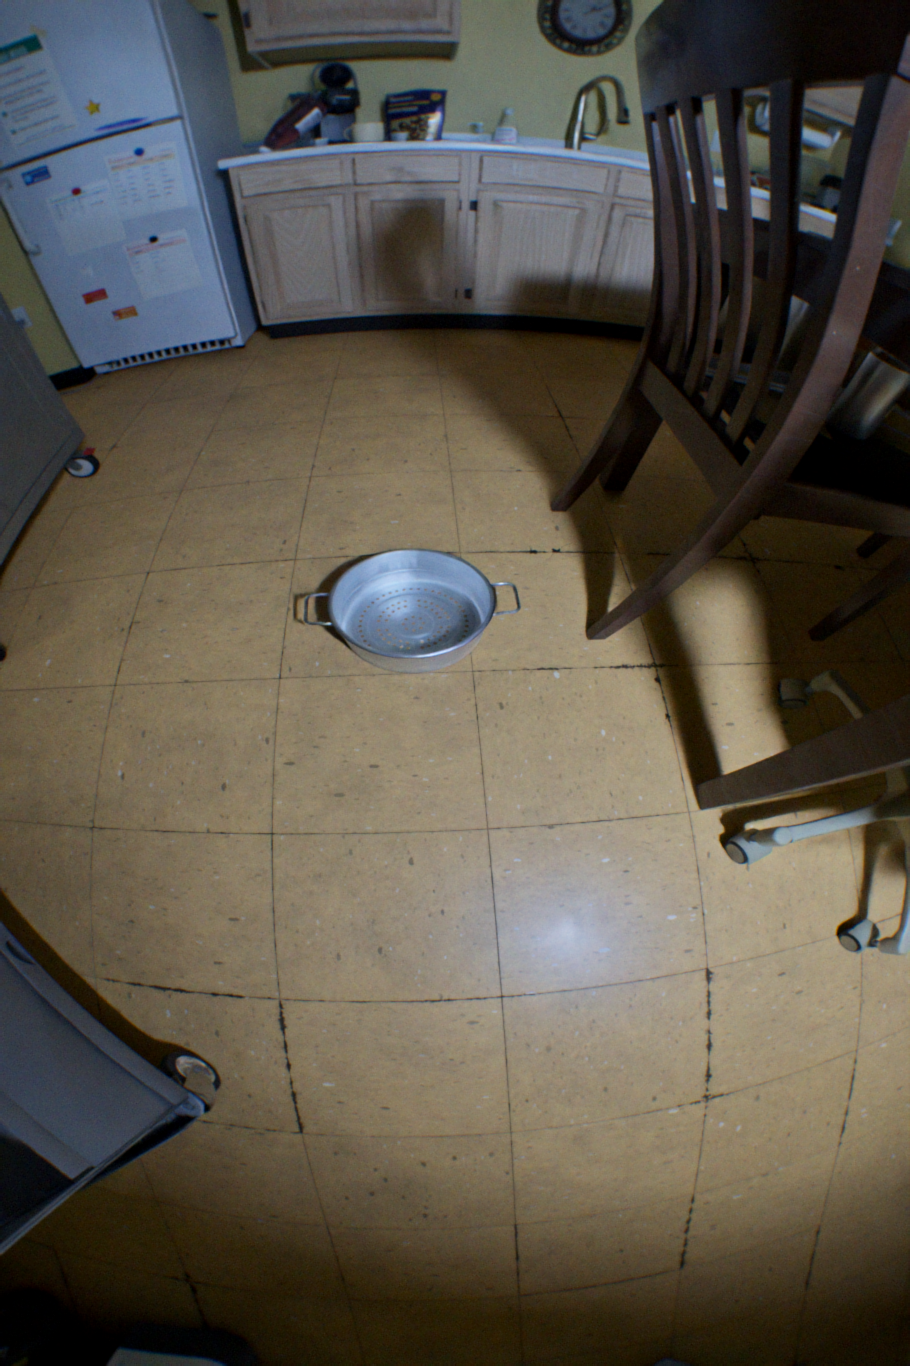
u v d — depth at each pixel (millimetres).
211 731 766
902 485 461
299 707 789
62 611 868
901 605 935
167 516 985
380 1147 464
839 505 480
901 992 555
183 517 982
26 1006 380
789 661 852
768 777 553
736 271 293
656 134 200
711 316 398
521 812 723
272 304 1224
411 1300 248
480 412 1175
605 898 665
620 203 825
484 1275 291
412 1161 451
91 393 1319
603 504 1016
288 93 489
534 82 486
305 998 587
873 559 998
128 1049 429
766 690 822
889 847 687
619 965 618
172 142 443
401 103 548
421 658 752
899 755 350
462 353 1364
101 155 416
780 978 594
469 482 1034
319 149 591
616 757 763
